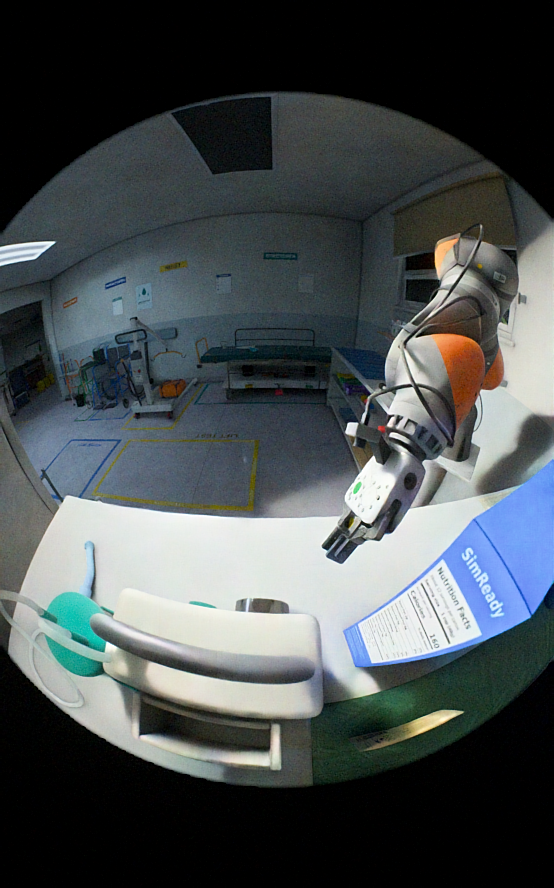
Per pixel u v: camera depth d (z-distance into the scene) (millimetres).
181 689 78
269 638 126
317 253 2453
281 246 2391
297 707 75
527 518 78
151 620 123
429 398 249
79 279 2149
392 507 253
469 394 233
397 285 1776
